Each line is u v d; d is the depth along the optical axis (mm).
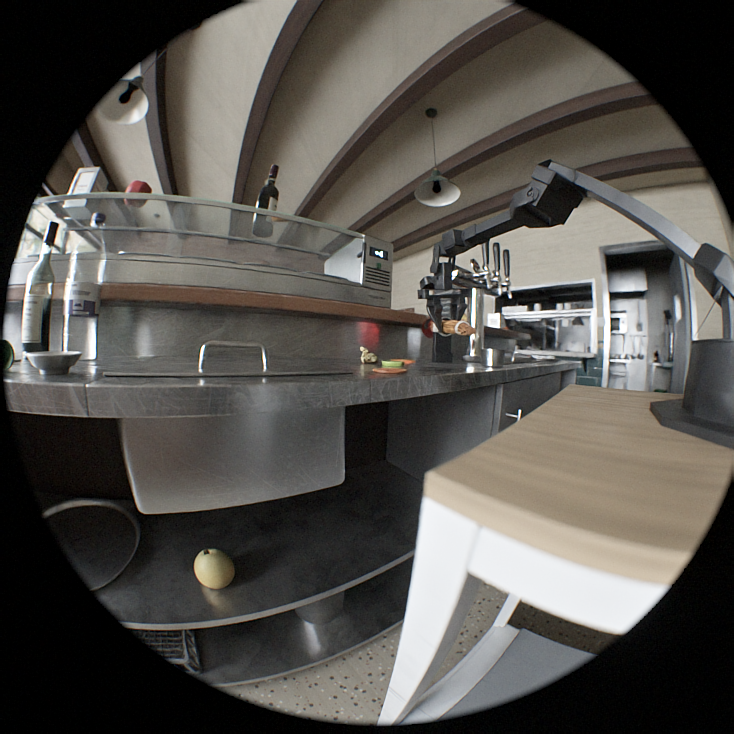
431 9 455
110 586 156
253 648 304
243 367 347
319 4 384
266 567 380
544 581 59
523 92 907
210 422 269
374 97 1161
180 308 544
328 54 787
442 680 246
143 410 179
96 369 218
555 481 90
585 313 2094
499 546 77
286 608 293
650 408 176
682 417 113
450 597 89
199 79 732
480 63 776
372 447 956
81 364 237
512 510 75
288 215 619
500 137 1318
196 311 581
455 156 1690
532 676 159
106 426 421
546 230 2295
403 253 4285
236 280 555
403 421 912
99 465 392
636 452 98
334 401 308
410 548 482
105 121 621
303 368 381
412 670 98
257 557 403
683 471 60
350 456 897
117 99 301
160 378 222
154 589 216
